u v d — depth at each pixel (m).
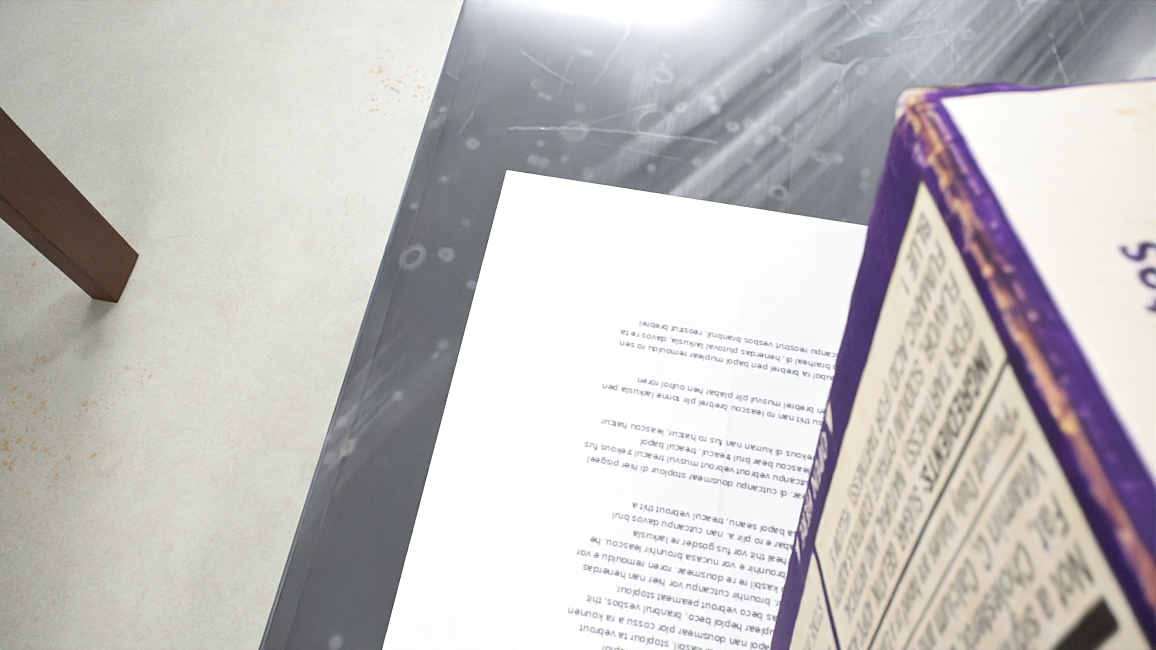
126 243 1.333
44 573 1.169
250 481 1.222
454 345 0.352
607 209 0.378
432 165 0.388
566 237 0.372
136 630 1.139
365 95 1.506
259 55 1.541
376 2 1.595
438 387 0.344
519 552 0.317
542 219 0.376
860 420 0.056
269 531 1.194
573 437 0.335
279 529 1.195
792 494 0.326
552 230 0.373
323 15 1.581
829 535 0.065
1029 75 0.412
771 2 0.430
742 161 0.390
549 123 0.398
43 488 1.217
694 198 0.382
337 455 0.332
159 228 1.393
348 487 0.327
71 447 1.241
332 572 0.314
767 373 0.347
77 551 1.181
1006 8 0.429
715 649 0.303
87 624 1.142
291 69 1.529
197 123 1.479
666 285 0.363
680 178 0.386
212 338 1.313
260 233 1.390
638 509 0.324
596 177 0.386
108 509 1.205
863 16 0.426
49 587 1.161
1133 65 0.414
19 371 1.289
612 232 0.373
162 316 1.328
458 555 0.316
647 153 0.392
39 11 1.581
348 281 1.355
